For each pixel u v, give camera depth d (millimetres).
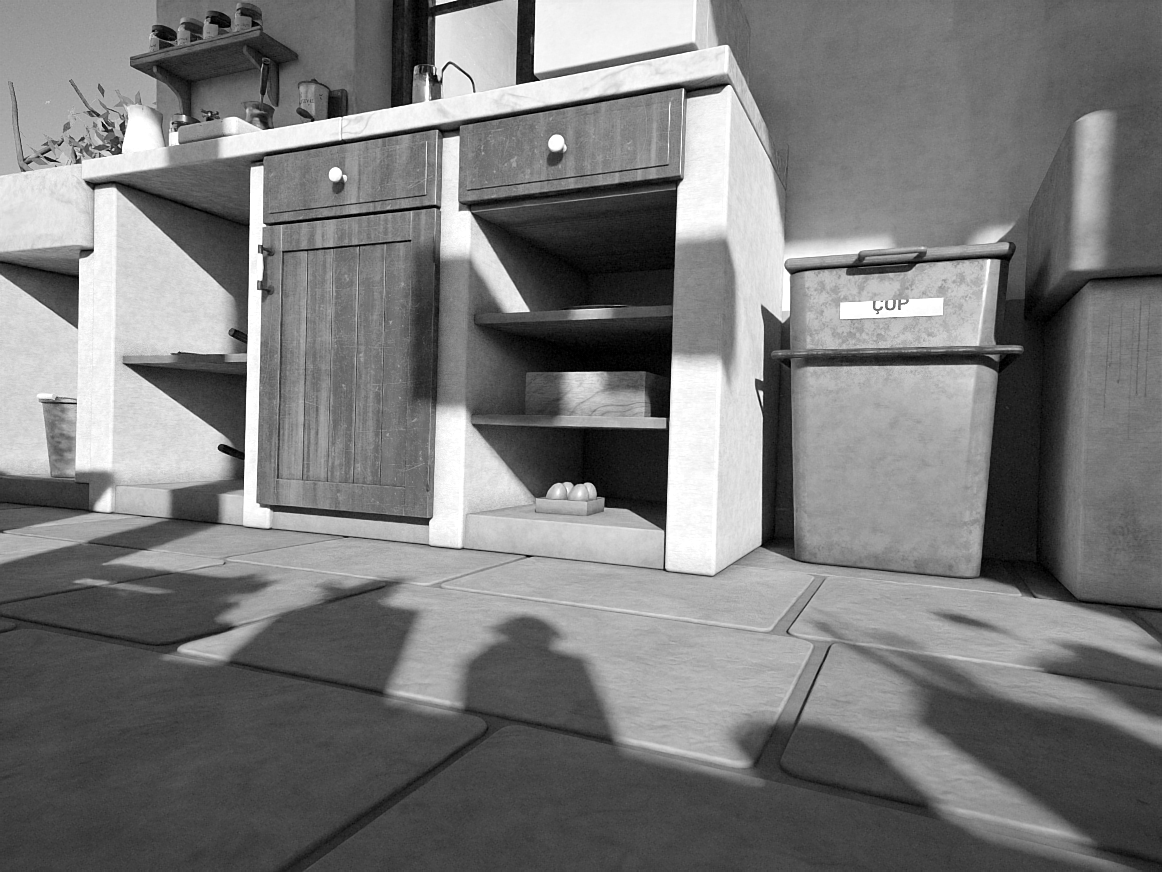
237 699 648
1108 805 510
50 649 780
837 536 1416
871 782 525
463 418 1473
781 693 700
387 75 2483
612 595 1098
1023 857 440
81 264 1959
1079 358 1215
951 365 1326
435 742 568
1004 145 1618
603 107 1328
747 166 1389
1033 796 516
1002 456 1613
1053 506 1395
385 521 1567
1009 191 1613
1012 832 477
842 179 1749
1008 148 1615
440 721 609
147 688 671
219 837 434
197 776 507
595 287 2003
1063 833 472
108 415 1901
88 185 1917
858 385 1389
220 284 2173
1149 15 1521
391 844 428
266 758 535
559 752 555
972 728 633
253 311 1702
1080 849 462
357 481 1561
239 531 1654
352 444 1566
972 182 1641
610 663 773
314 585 1113
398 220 1511
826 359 1411
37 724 590
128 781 500
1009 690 735
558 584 1166
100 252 1914
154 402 2000
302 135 1603
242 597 1026
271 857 415
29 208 1979
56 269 2223
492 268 1550
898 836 456
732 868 415
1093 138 1127
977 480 1322
